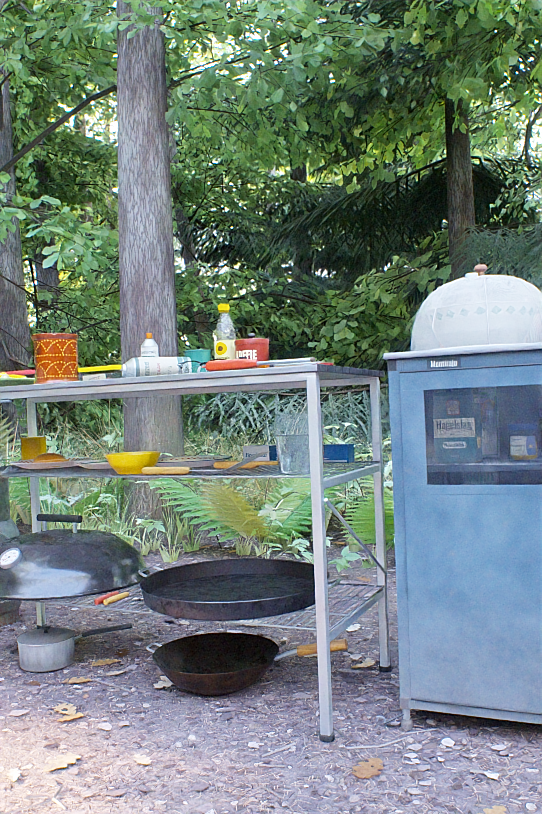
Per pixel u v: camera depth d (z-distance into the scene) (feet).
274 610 5.464
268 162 24.864
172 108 14.348
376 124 20.420
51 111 27.489
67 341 6.361
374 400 6.320
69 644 6.794
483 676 4.886
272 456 6.487
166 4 12.227
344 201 22.438
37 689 6.173
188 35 14.699
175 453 14.042
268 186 31.463
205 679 5.692
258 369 5.169
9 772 4.688
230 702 5.787
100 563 6.467
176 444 14.068
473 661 4.910
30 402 8.008
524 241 17.015
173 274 14.391
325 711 5.024
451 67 13.877
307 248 32.085
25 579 6.214
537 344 4.682
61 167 30.762
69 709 5.731
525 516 4.757
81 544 6.585
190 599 6.042
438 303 5.204
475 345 4.951
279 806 4.210
